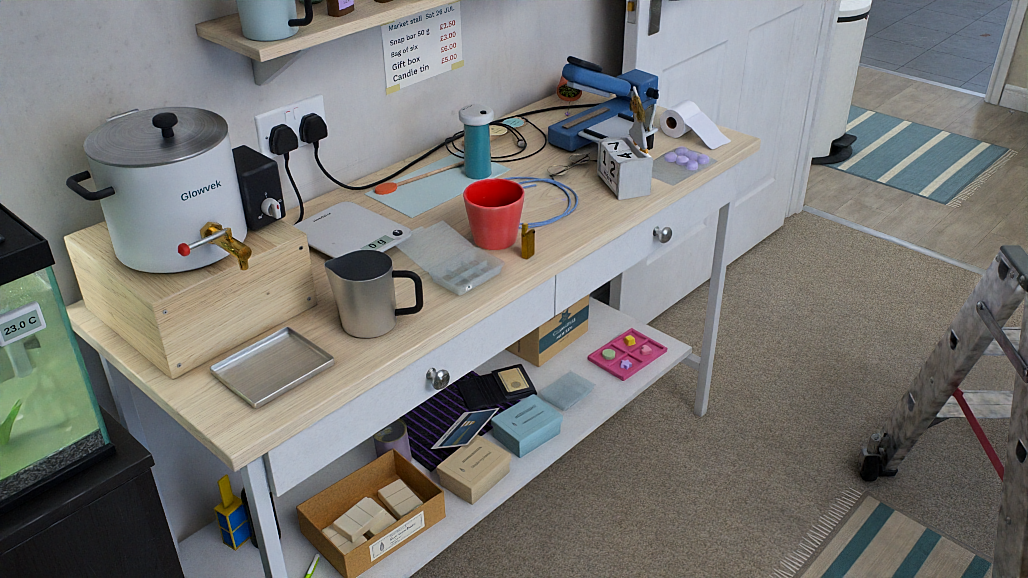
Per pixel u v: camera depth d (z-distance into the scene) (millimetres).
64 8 1366
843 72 3466
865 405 2468
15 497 1209
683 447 2343
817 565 2034
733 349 2673
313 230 1681
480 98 2089
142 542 1344
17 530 1183
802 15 2750
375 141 1907
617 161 1771
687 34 2334
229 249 1289
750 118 2757
